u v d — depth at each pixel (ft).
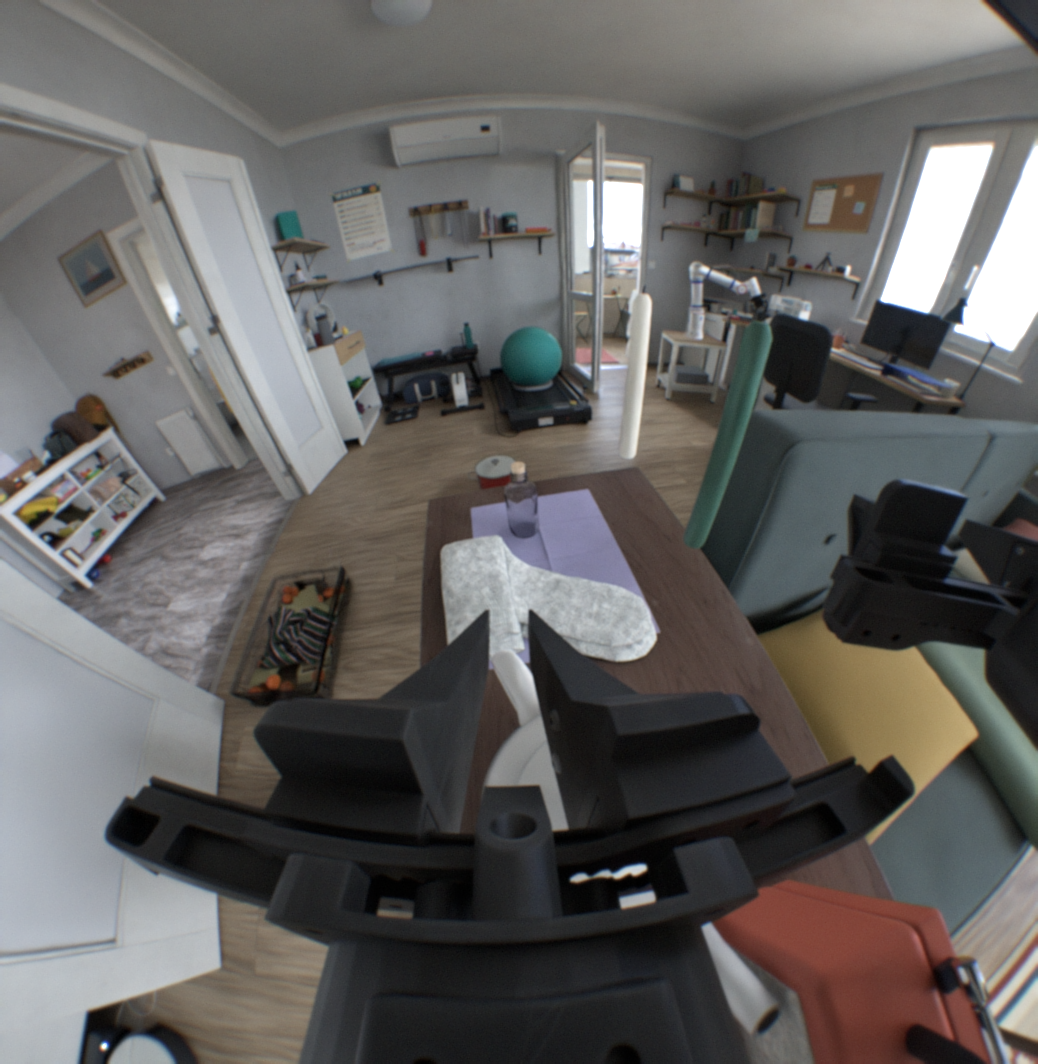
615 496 1.549
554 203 6.895
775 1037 0.172
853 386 5.904
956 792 1.005
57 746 1.085
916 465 1.398
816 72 2.454
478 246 7.512
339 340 6.305
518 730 0.561
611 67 3.526
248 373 4.317
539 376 8.200
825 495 1.382
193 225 2.576
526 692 0.602
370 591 4.370
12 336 2.876
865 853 0.467
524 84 4.150
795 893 0.393
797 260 6.101
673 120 5.226
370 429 8.426
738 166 6.131
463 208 6.624
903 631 0.235
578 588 1.116
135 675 1.995
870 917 0.223
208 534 5.723
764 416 1.374
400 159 5.170
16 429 3.342
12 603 1.054
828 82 2.587
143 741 1.818
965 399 3.565
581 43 2.880
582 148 5.005
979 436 1.414
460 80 3.803
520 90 4.375
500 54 3.131
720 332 8.519
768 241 6.666
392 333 8.846
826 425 1.276
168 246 2.547
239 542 5.404
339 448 7.270
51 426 4.060
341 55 2.440
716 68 3.107
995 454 1.563
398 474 6.548
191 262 2.823
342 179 5.380
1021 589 0.181
